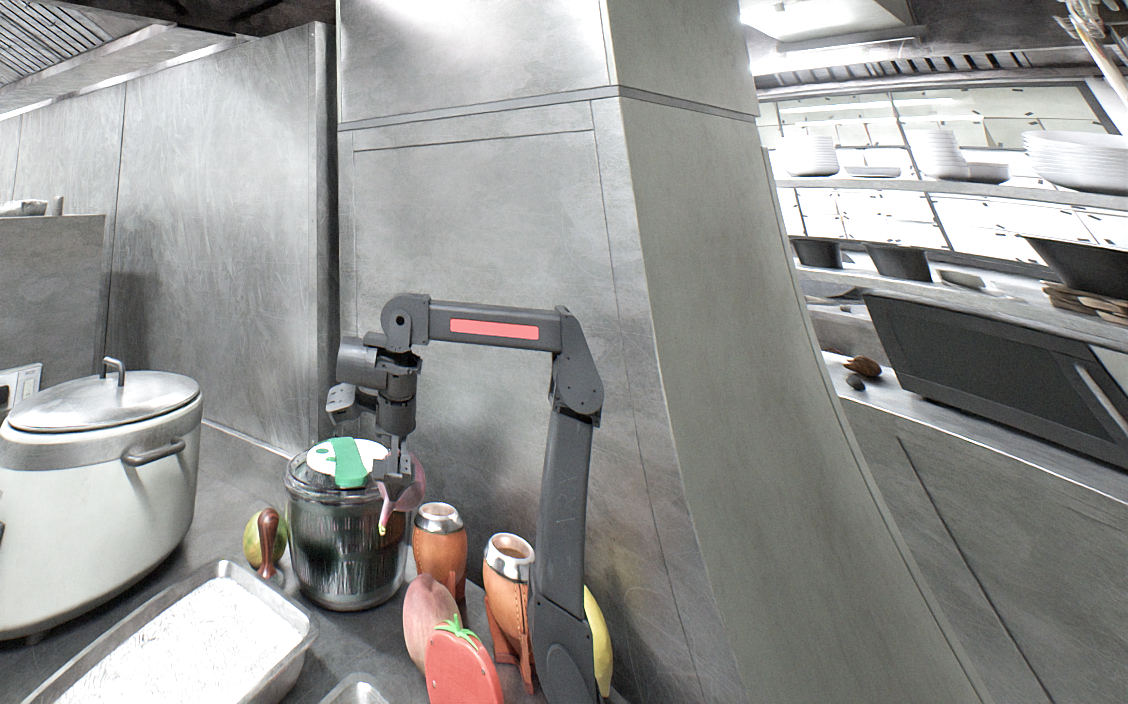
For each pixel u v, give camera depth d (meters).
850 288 4.127
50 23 2.576
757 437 1.209
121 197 2.338
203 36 2.263
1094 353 2.371
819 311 3.671
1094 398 2.370
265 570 1.160
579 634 0.839
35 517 1.210
